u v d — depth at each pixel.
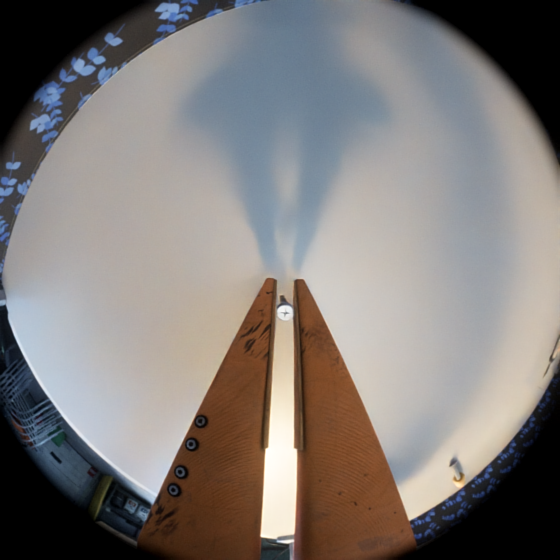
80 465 1.030
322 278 0.113
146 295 0.112
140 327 0.115
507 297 0.120
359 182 0.105
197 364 0.119
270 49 0.087
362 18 0.075
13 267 0.103
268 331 0.073
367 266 0.112
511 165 0.099
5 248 0.095
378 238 0.110
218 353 0.118
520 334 0.131
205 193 0.104
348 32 0.082
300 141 0.101
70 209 0.100
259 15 0.077
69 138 0.089
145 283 0.111
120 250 0.107
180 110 0.095
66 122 0.083
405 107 0.096
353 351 0.120
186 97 0.093
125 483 1.230
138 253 0.108
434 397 0.131
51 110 0.055
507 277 0.117
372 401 0.127
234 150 0.101
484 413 0.149
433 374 0.127
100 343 0.116
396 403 0.129
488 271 0.115
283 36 0.084
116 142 0.095
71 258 0.106
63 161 0.093
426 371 0.126
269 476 0.141
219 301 0.113
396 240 0.110
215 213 0.106
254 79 0.093
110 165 0.098
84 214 0.102
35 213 0.097
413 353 0.122
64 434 1.083
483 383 0.136
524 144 0.092
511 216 0.108
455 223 0.109
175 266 0.110
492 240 0.111
